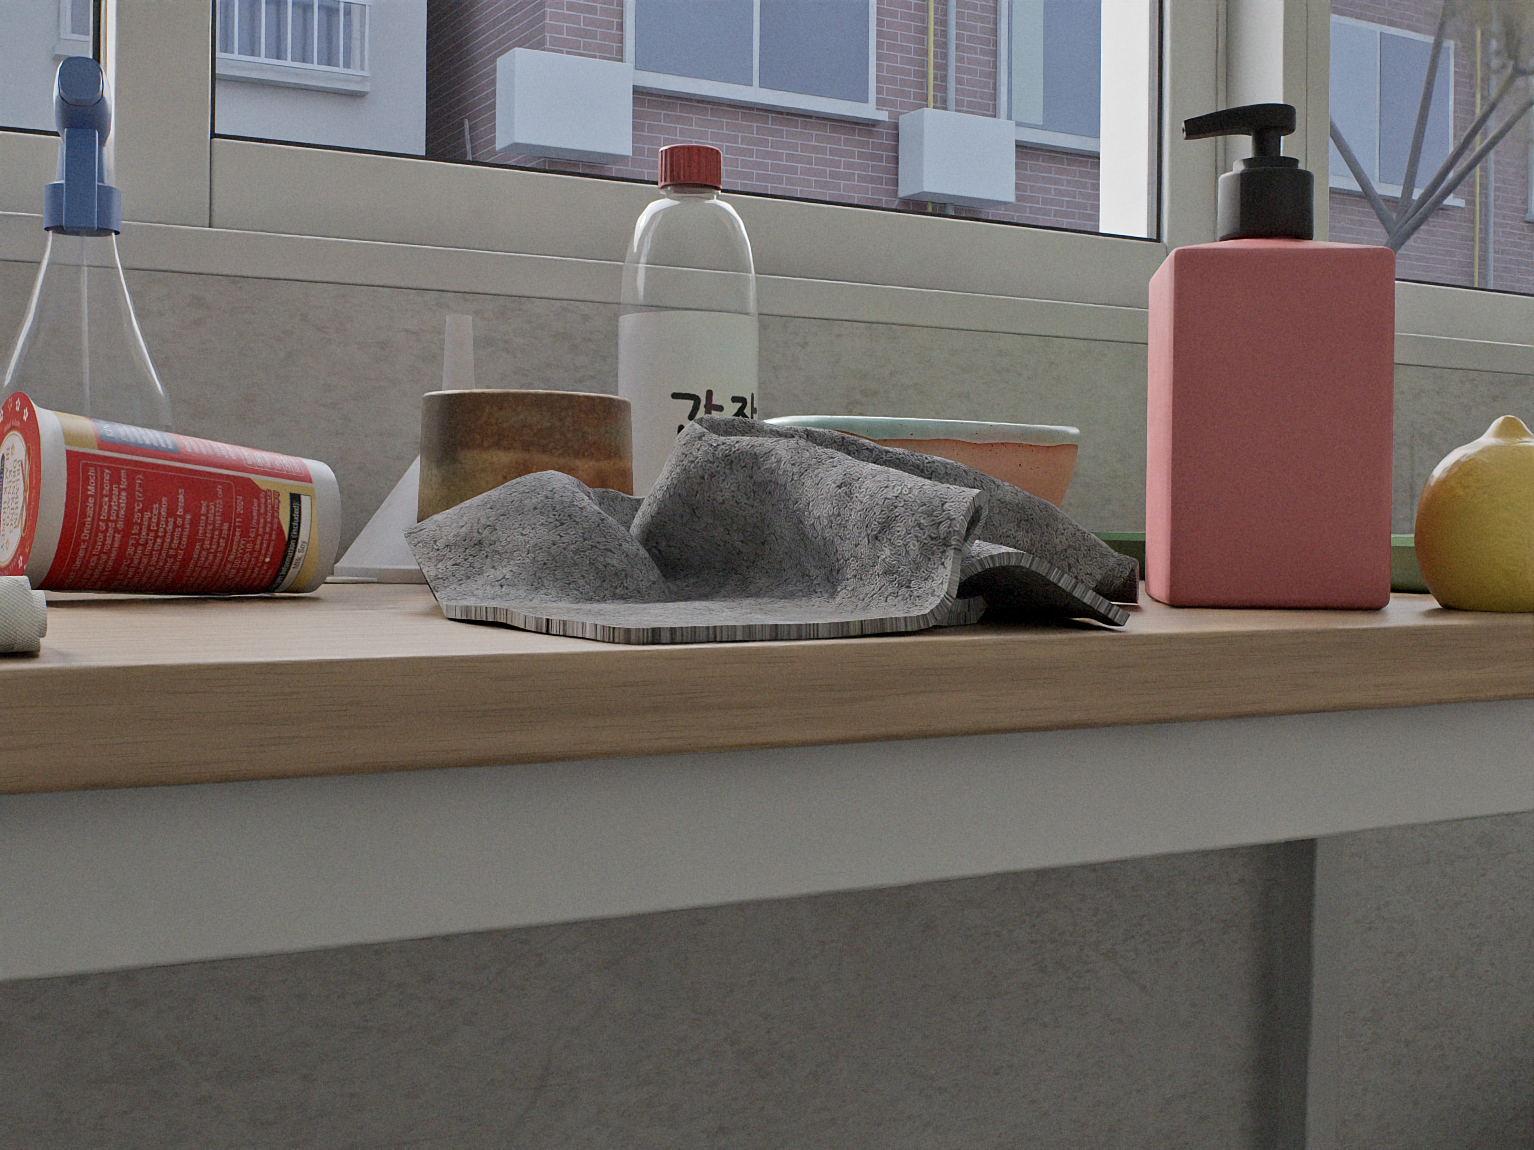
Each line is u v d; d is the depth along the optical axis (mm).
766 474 521
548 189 1043
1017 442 753
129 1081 881
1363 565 614
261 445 904
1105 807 492
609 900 418
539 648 400
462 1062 968
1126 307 1263
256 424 903
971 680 450
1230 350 617
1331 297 613
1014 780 476
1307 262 613
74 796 358
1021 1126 1161
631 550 532
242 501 613
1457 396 1349
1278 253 614
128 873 364
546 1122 994
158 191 932
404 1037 951
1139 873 1205
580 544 530
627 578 526
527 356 974
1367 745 544
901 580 478
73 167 731
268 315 904
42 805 355
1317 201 1270
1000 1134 1153
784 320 1054
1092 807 490
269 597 645
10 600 357
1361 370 612
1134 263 1265
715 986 1045
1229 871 1246
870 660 434
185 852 370
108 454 585
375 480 934
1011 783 476
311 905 383
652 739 406
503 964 978
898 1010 1110
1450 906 1364
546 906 410
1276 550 617
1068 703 465
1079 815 488
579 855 414
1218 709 492
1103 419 1177
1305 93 1262
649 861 423
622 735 402
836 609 492
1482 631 546
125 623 479
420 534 554
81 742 344
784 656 422
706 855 431
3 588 359
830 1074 1086
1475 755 569
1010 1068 1155
